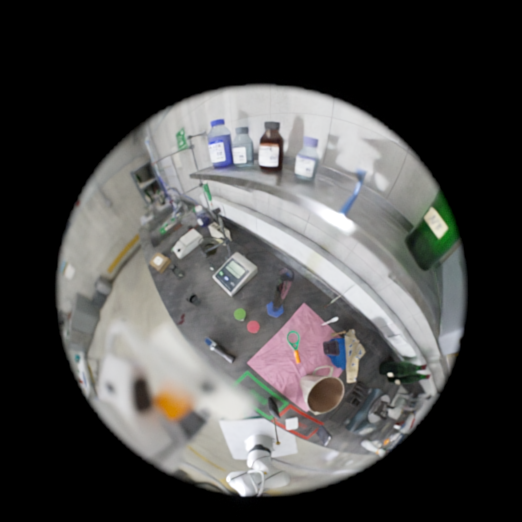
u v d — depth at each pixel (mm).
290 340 537
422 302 89
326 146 156
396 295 302
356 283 396
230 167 260
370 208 168
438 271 89
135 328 1362
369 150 89
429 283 95
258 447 302
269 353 515
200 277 676
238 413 54
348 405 363
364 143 81
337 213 140
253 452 266
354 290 419
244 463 570
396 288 290
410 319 274
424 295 86
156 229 1009
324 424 340
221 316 585
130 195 1121
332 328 552
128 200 1156
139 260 1956
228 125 195
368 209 164
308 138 108
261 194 463
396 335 326
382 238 126
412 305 247
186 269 702
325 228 391
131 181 914
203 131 235
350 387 416
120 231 1407
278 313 581
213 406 54
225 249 756
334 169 205
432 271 109
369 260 333
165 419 53
